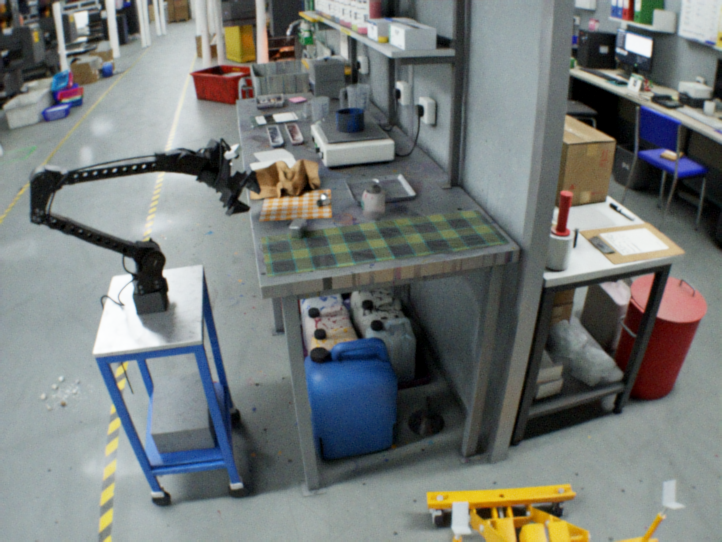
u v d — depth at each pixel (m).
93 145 5.406
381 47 1.650
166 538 1.611
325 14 2.568
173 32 15.343
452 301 2.118
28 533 1.546
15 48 6.492
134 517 1.674
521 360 1.651
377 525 1.687
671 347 1.949
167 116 6.198
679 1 3.751
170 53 11.092
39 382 2.254
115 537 1.590
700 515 1.563
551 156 1.316
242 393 2.247
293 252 1.466
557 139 1.295
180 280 1.673
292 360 1.504
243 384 2.295
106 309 1.537
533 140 1.334
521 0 1.257
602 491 1.732
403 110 2.379
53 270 3.145
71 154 5.200
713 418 1.960
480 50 1.544
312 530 1.671
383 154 1.998
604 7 4.773
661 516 0.992
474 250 1.459
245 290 2.927
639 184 4.031
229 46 9.395
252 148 2.230
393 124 2.312
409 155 2.106
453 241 1.501
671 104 3.451
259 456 1.952
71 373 2.322
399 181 1.872
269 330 2.622
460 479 1.842
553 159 1.321
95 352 1.362
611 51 4.556
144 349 1.391
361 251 1.463
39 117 6.645
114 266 3.173
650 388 2.073
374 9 1.868
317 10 2.759
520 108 1.381
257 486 1.829
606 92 4.724
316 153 2.148
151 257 1.453
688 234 3.397
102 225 3.678
